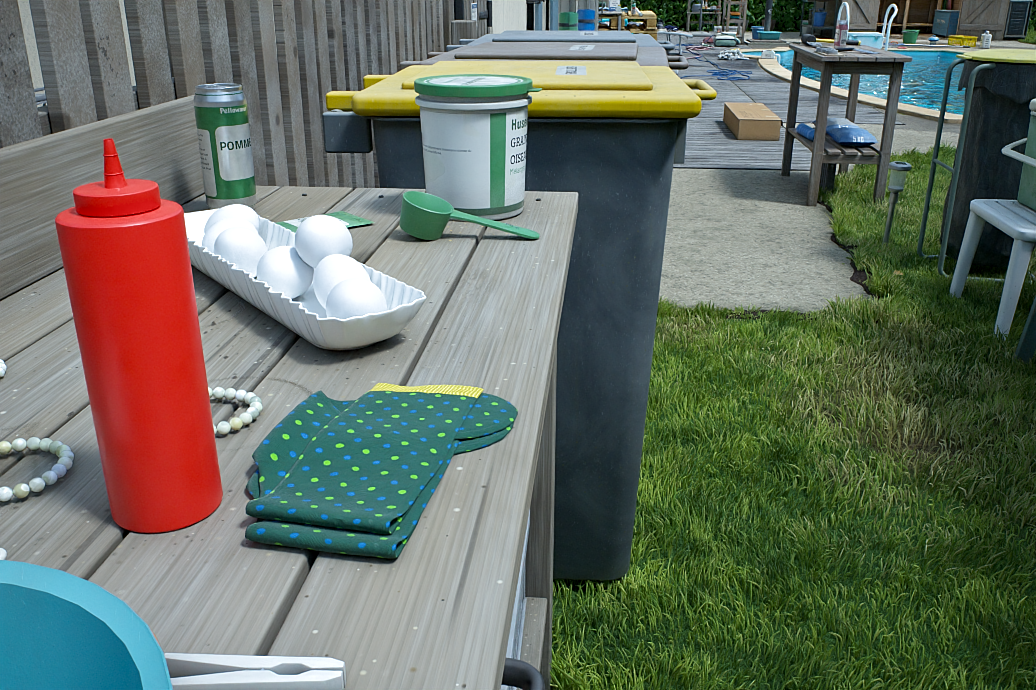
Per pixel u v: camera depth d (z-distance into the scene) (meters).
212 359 0.667
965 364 2.736
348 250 0.747
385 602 0.407
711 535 1.843
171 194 1.091
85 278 0.406
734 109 6.904
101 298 0.408
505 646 0.403
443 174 1.027
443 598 0.409
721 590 1.706
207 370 0.648
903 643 1.559
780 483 2.065
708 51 14.470
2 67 0.946
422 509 0.472
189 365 0.439
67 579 0.244
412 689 0.357
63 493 0.493
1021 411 2.411
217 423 0.574
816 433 2.315
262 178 1.676
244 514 0.472
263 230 0.897
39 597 0.244
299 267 0.742
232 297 0.797
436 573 0.427
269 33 1.682
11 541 0.451
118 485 0.447
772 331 2.911
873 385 2.597
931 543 1.867
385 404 0.575
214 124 1.024
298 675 0.348
